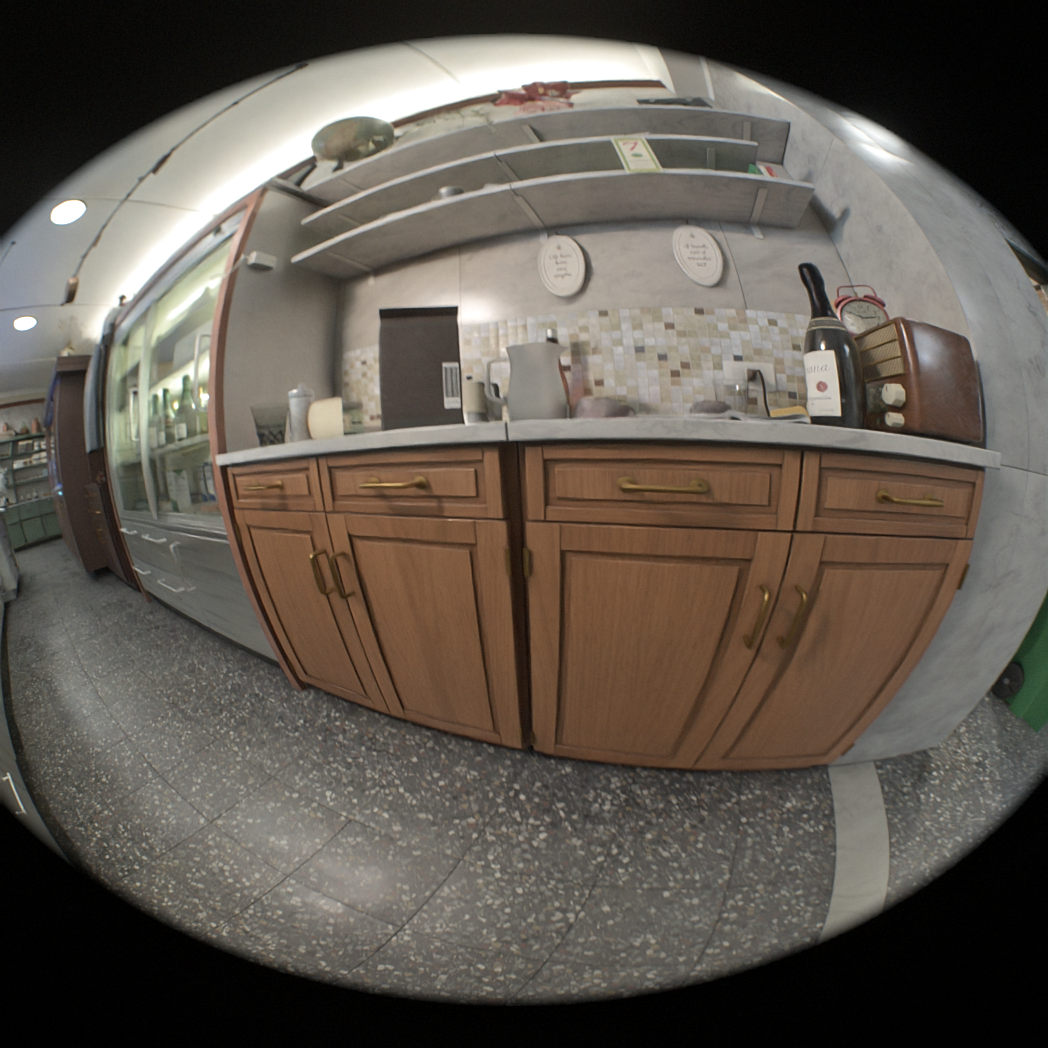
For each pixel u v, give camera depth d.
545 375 0.619
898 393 0.280
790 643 0.380
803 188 0.258
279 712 0.829
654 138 0.294
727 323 0.649
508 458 0.499
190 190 0.627
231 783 0.494
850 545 0.354
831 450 0.350
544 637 0.546
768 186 0.301
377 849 0.390
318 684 0.866
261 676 1.003
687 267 0.609
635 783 0.593
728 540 0.413
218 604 0.990
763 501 0.386
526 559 0.507
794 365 0.627
